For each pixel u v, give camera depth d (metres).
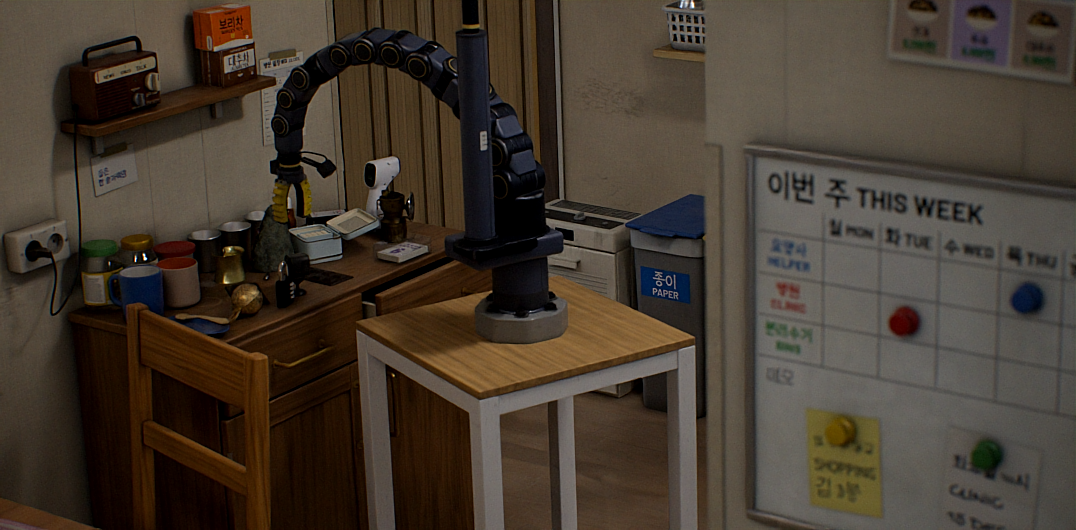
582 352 3.612
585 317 3.787
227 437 3.783
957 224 2.033
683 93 5.598
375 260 4.189
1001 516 2.090
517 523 4.872
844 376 2.156
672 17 5.327
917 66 2.028
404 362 3.672
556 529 4.154
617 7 5.649
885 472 2.158
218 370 3.543
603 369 3.580
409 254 4.176
